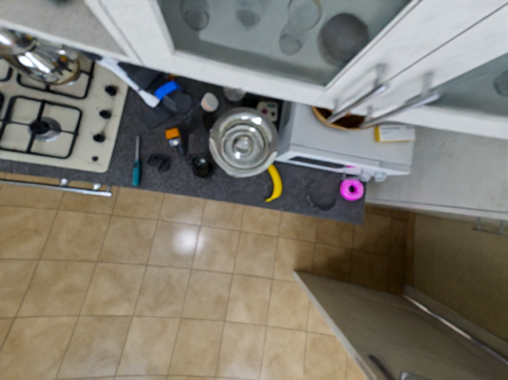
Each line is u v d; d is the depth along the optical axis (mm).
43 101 919
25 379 1638
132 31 370
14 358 1640
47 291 1686
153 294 1760
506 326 1435
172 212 1832
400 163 851
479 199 745
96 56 697
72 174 948
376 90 335
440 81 370
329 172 1095
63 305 1689
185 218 1841
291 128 830
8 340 1644
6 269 1674
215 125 795
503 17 259
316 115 783
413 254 1988
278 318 1861
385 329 1332
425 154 944
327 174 1093
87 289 1713
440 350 1306
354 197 1060
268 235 1917
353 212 1090
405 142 860
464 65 330
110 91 968
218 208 1883
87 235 1744
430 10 254
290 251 1927
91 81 988
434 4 248
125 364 1702
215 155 784
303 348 1865
